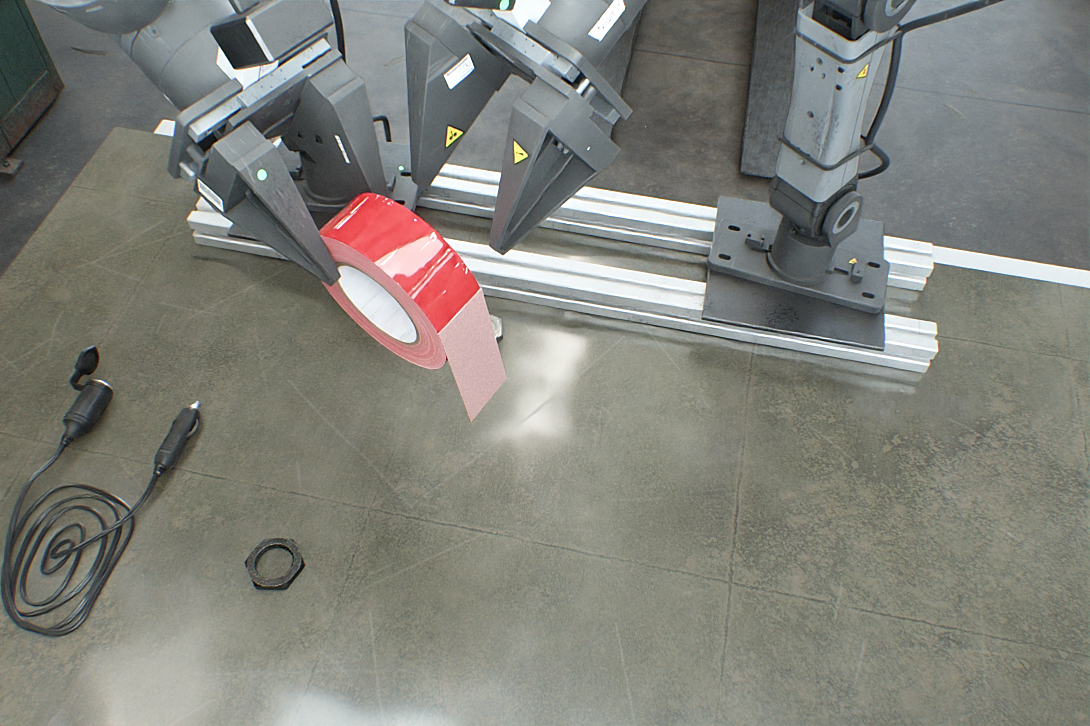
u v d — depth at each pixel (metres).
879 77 2.512
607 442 0.944
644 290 1.014
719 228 1.051
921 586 0.859
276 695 0.785
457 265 0.531
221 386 0.973
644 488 0.913
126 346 1.001
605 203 1.103
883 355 0.999
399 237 0.521
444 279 0.527
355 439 0.938
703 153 2.308
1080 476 0.934
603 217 1.089
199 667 0.798
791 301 1.001
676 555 0.871
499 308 1.046
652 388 0.985
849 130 0.816
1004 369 1.012
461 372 0.571
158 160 1.177
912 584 0.860
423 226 0.526
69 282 1.052
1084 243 2.154
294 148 0.982
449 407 0.964
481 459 0.928
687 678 0.803
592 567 0.862
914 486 0.922
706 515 0.897
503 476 0.917
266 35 0.438
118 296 1.042
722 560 0.869
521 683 0.796
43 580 0.841
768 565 0.868
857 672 0.810
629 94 2.441
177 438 0.912
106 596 0.833
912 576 0.865
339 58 0.526
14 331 1.009
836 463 0.936
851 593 0.853
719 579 0.858
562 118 0.471
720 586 0.854
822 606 0.845
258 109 0.496
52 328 1.013
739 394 0.983
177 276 1.062
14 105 2.208
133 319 1.023
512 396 0.974
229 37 0.451
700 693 0.795
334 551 0.865
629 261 1.094
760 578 0.860
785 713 0.787
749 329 1.016
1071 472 0.936
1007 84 2.508
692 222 1.078
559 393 0.978
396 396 0.971
